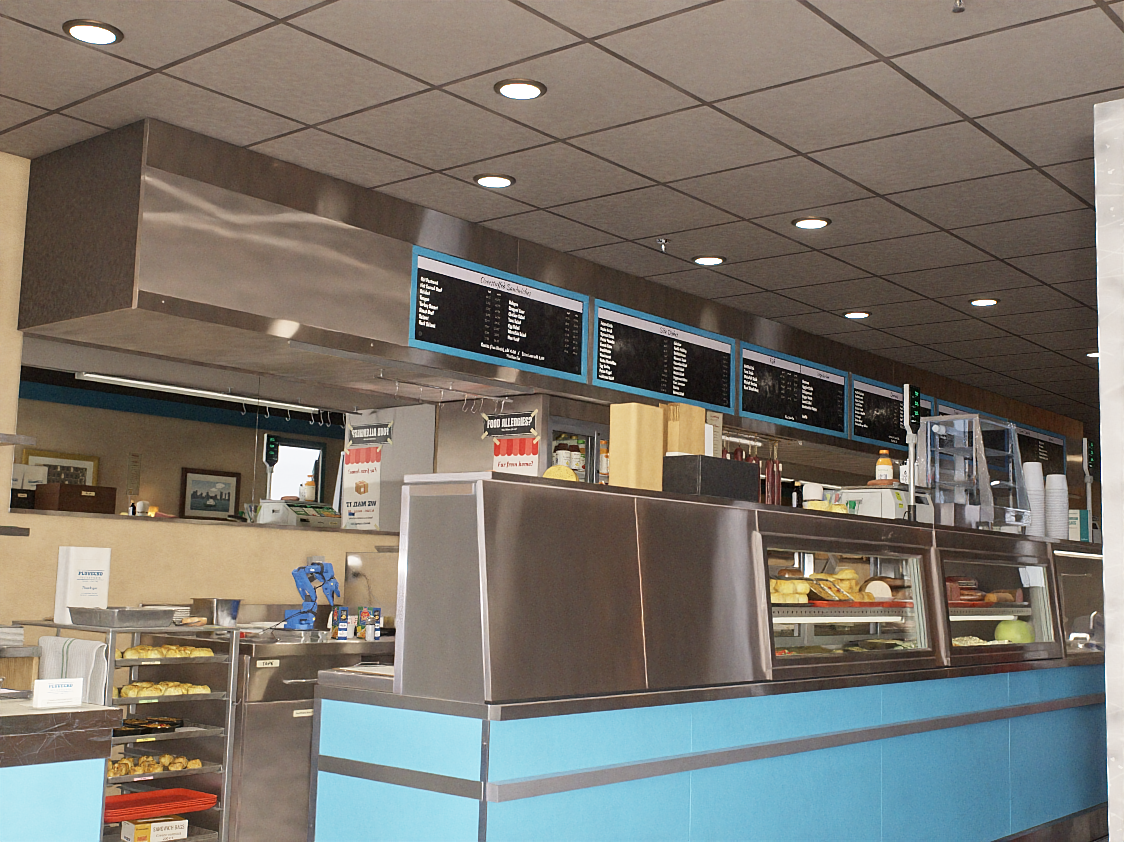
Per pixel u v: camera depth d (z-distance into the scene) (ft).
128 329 15.664
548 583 11.064
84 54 12.815
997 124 13.998
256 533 18.532
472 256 18.468
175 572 17.483
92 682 14.134
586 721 11.205
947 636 16.954
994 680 18.089
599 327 20.689
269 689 15.637
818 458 29.092
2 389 15.777
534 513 11.069
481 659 10.416
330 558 19.543
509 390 19.863
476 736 10.347
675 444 13.527
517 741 10.519
